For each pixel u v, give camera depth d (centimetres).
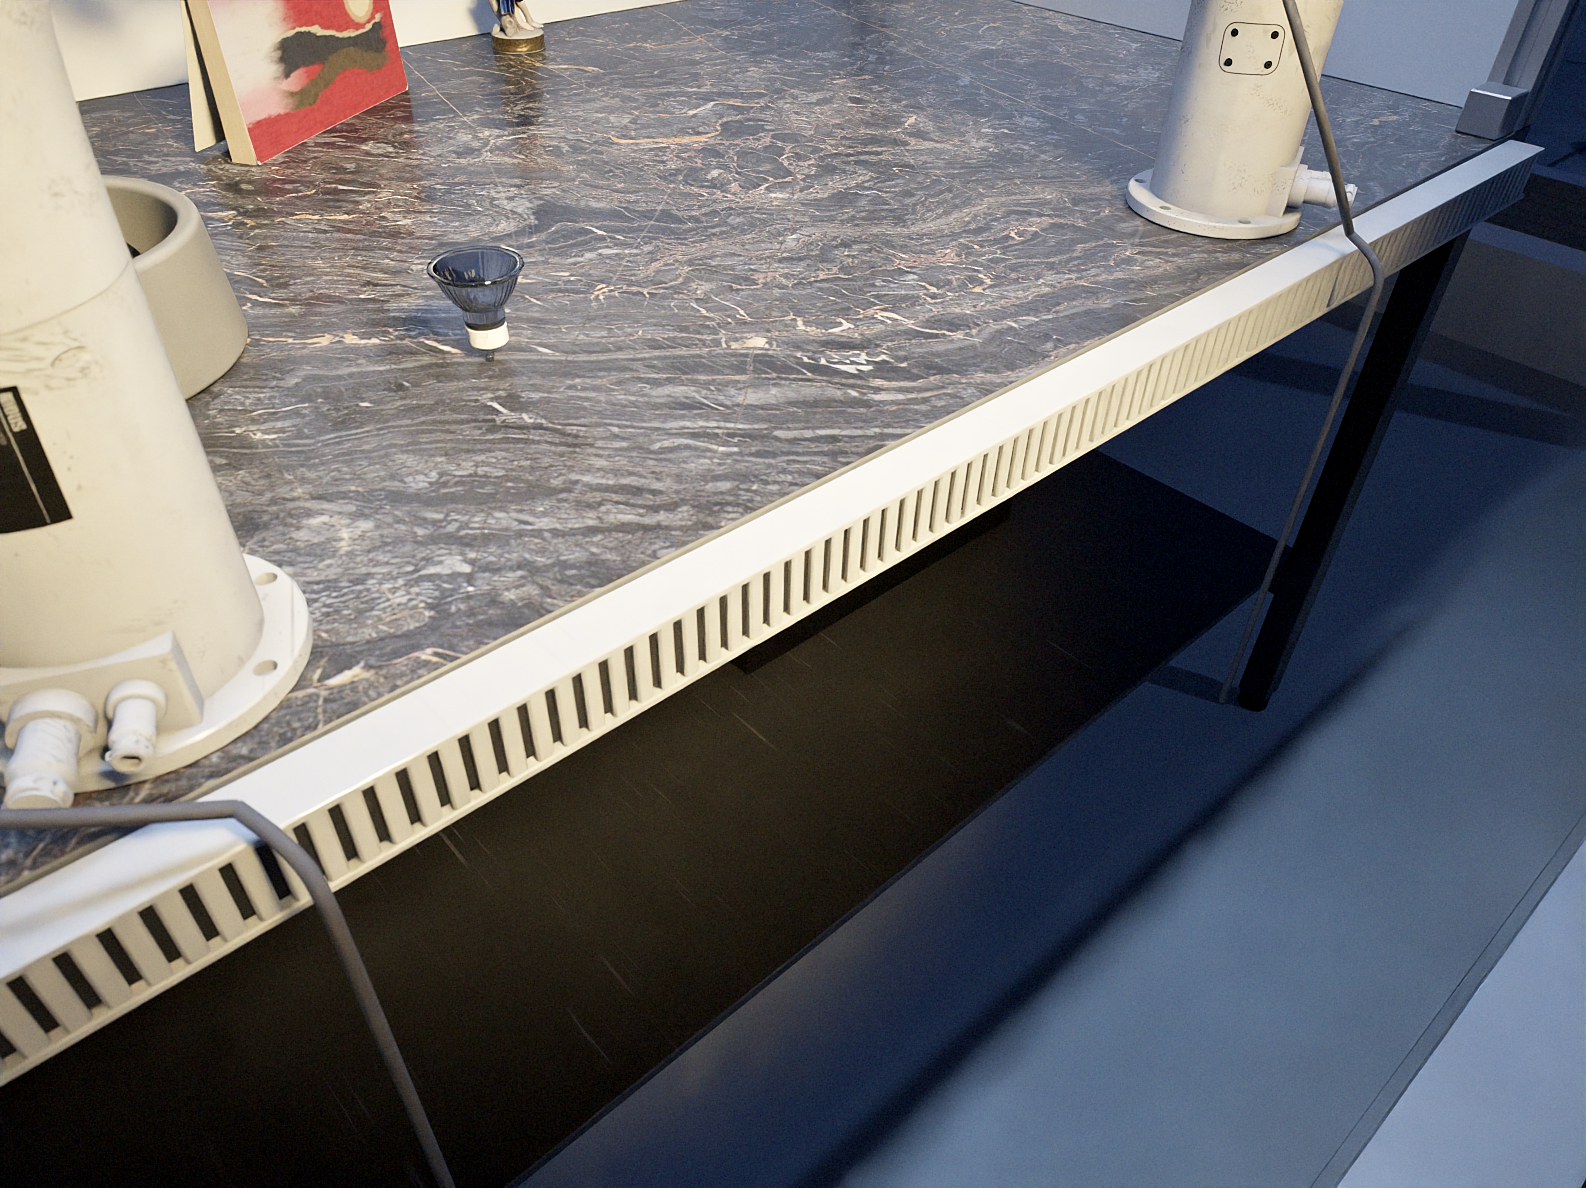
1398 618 162.8
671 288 69.1
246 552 47.6
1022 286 70.7
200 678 38.9
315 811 37.6
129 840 36.3
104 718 37.0
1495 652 157.5
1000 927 120.6
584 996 87.7
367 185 81.5
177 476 35.9
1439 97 105.1
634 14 124.2
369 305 66.2
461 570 47.1
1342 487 124.0
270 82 84.0
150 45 96.7
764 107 98.6
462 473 52.7
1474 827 133.0
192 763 38.5
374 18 94.2
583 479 52.6
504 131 91.7
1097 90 105.5
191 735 38.1
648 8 126.6
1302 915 122.8
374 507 50.4
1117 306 68.8
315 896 34.8
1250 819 133.1
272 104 84.6
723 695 113.9
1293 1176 101.1
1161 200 80.3
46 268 29.9
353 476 52.3
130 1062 82.6
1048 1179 100.4
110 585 34.9
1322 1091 107.4
